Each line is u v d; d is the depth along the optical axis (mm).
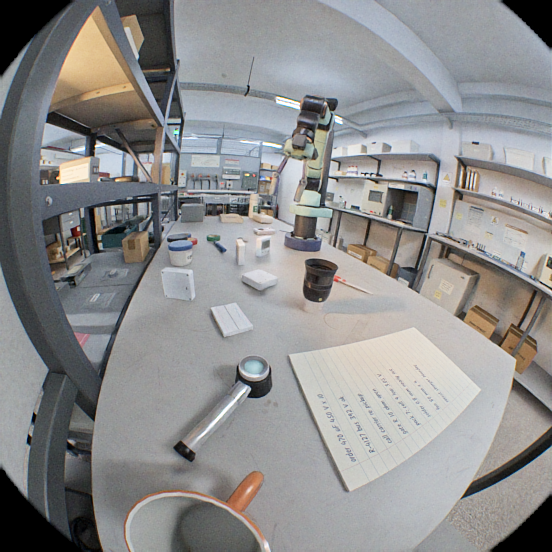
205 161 3593
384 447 145
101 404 135
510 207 1063
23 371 52
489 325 1114
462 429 141
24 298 69
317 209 788
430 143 1882
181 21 667
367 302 475
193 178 3588
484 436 113
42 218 140
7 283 52
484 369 236
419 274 1739
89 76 195
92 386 153
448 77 977
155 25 256
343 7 443
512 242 1124
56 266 1720
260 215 1388
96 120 553
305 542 53
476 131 1213
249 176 4048
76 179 346
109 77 267
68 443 255
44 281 100
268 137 5859
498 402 155
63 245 1525
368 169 3053
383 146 2344
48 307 103
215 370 243
